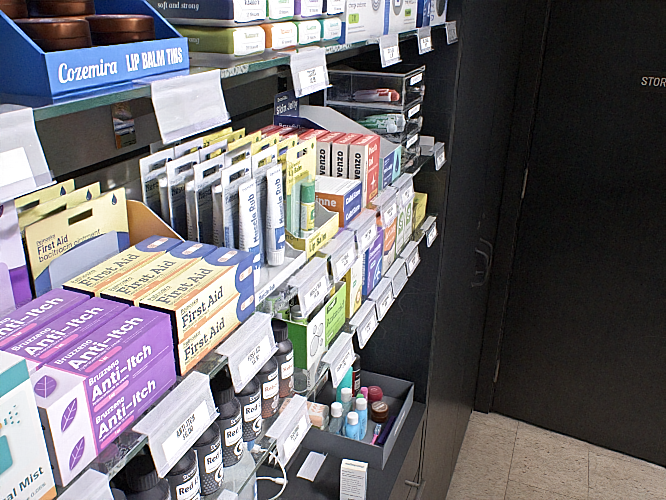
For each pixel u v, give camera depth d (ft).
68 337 1.356
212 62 2.249
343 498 3.819
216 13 1.520
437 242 4.255
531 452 8.505
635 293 7.618
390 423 4.561
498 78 5.712
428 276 4.382
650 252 7.360
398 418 4.373
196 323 1.571
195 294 1.553
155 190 1.967
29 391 1.082
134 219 1.947
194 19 1.552
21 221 1.680
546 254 7.992
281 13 1.744
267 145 2.642
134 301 1.520
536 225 7.919
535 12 6.964
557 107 7.285
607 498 7.751
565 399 8.607
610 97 6.973
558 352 8.403
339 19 2.168
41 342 1.336
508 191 7.855
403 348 4.699
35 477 1.130
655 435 8.152
